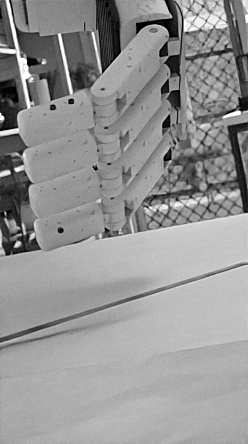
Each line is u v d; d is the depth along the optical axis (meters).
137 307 0.413
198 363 0.302
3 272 0.612
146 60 0.448
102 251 0.617
